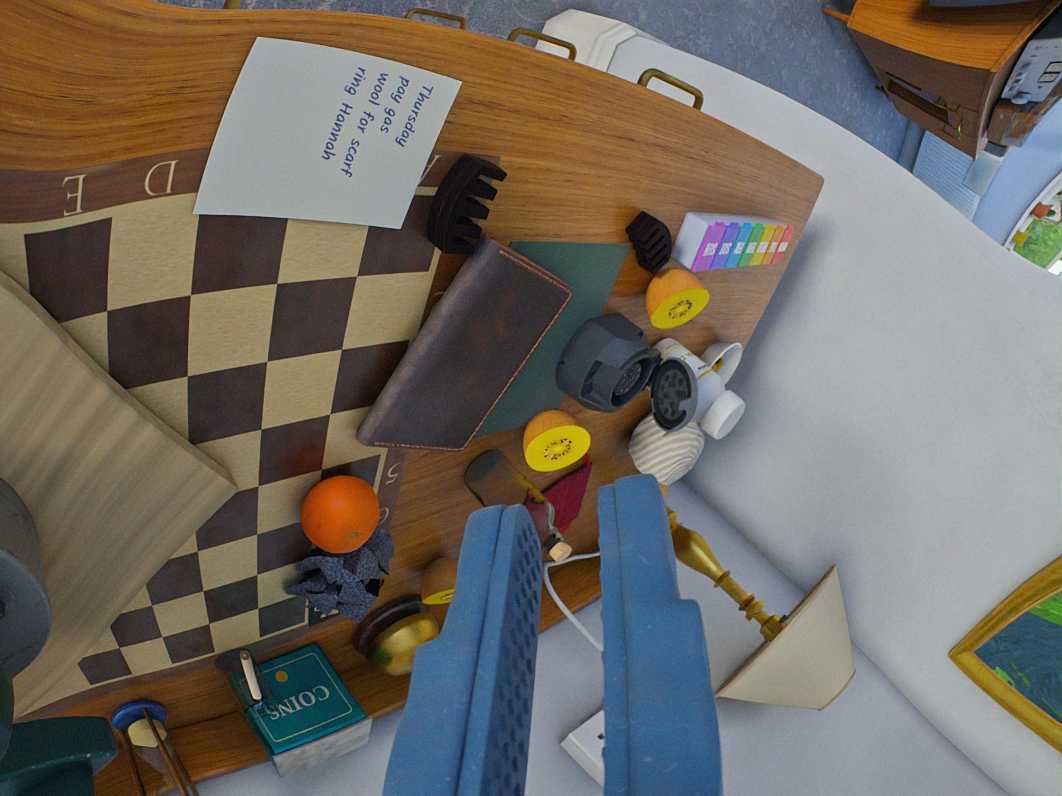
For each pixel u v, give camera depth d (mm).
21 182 139
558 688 655
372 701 548
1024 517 586
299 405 318
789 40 1592
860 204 742
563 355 457
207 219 216
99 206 170
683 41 1329
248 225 232
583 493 651
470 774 65
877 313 764
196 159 193
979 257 594
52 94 131
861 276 772
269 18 169
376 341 328
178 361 247
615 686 72
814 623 580
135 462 240
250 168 213
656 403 489
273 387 298
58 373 181
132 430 229
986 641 634
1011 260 570
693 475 1063
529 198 335
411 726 74
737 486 1000
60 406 189
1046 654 579
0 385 159
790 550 938
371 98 229
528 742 84
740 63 1531
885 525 799
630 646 76
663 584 85
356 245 279
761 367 931
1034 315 542
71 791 186
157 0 555
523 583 104
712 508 1040
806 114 784
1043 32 1154
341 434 355
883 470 794
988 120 1642
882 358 771
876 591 816
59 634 245
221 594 365
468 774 65
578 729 581
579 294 426
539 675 663
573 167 341
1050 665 578
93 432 212
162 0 558
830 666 577
